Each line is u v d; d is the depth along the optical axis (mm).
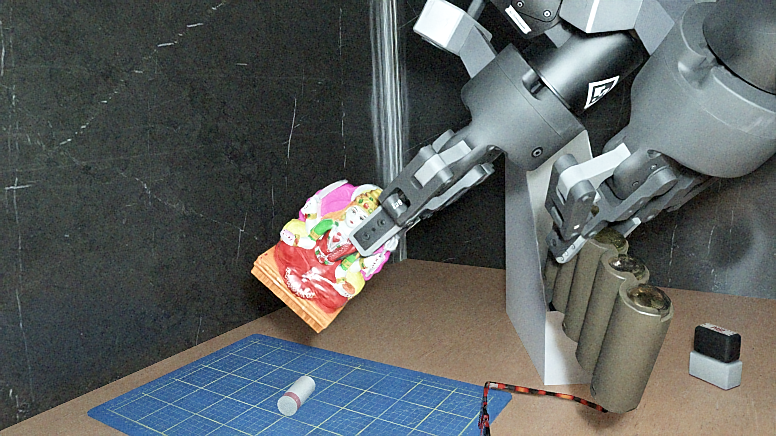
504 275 1226
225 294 957
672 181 292
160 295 849
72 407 719
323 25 1130
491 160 418
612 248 345
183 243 879
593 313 351
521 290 867
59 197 712
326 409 688
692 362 726
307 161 1115
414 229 1381
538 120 345
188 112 872
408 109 1333
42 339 703
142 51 798
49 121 696
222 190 939
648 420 634
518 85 344
